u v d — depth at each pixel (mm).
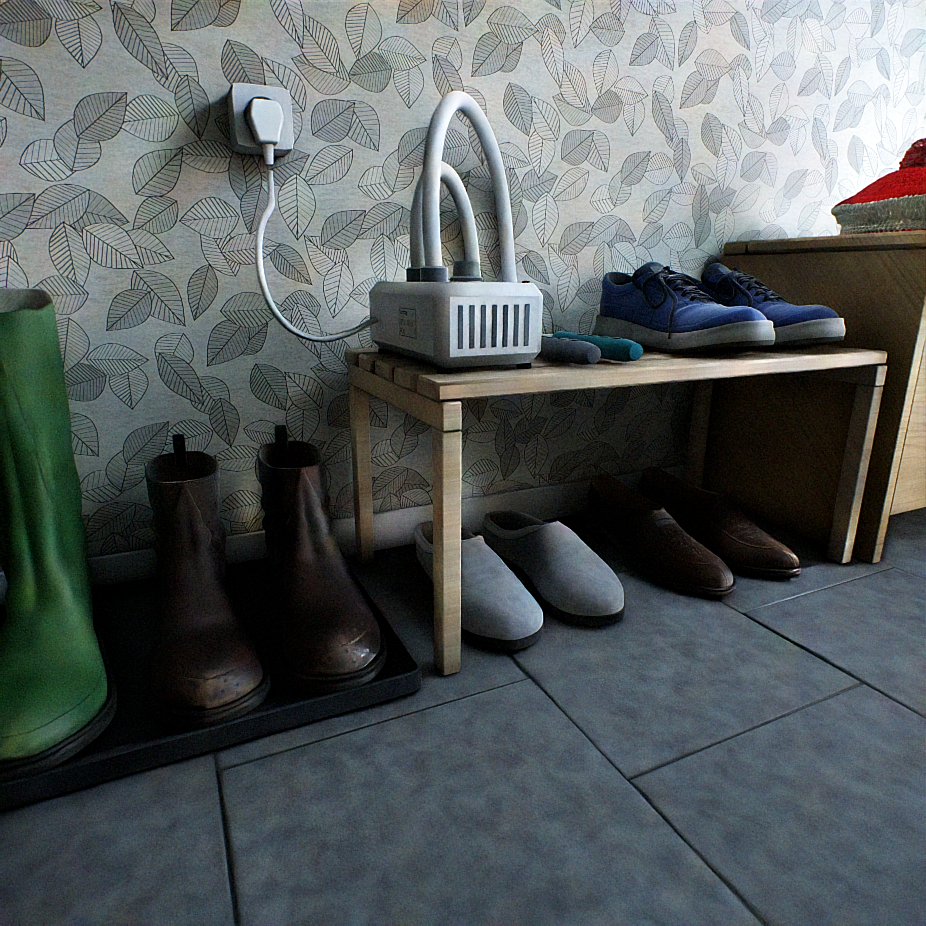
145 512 788
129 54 667
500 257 909
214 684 548
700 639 710
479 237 888
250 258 767
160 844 450
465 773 516
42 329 580
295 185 769
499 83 845
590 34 883
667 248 1033
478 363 617
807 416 962
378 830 462
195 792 496
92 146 673
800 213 1142
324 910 403
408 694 615
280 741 552
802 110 1083
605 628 731
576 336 751
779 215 1121
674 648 693
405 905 407
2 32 620
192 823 468
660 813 480
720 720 580
